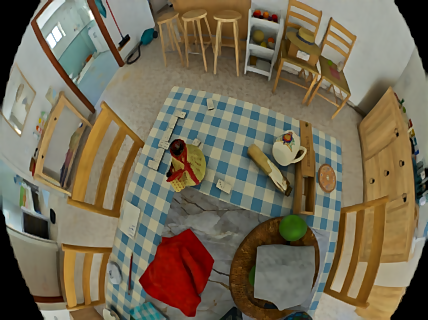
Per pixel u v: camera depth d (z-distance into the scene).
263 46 1.229
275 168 0.417
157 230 0.418
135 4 1.571
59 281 0.676
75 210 1.182
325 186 0.416
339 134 1.281
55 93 0.773
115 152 0.537
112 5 1.136
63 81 0.918
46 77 0.570
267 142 0.492
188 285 0.317
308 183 0.424
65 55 1.726
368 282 0.158
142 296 0.335
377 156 0.827
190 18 1.105
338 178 0.422
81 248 0.331
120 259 0.380
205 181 0.463
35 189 1.345
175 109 0.567
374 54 0.595
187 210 0.434
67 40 1.532
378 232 0.218
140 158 0.507
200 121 0.538
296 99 1.460
